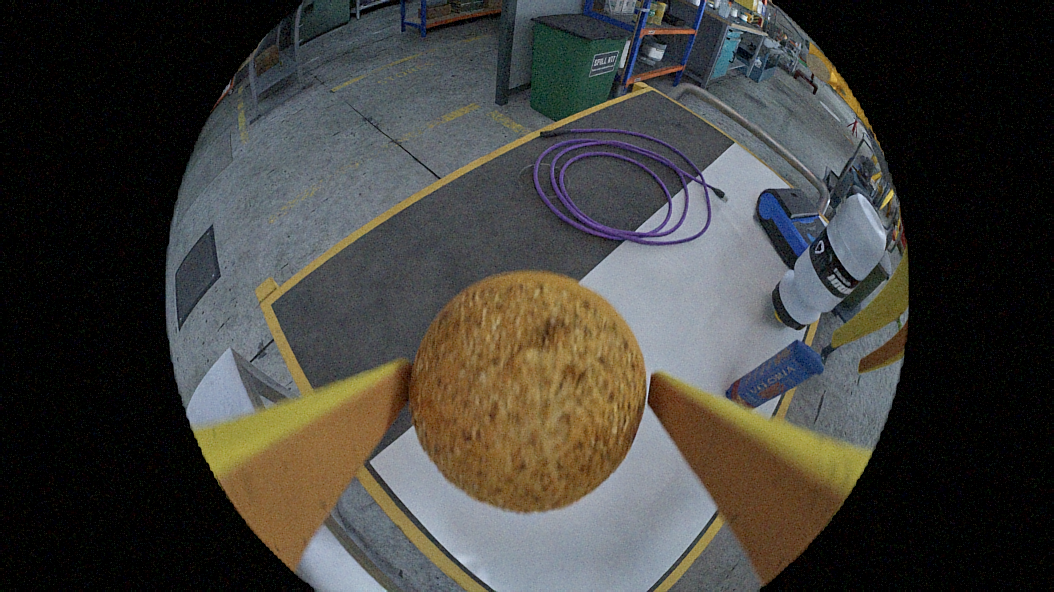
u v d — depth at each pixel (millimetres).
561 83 1778
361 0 3553
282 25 2537
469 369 86
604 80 1840
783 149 570
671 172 490
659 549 235
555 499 82
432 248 371
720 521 250
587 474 82
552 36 1571
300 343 297
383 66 2370
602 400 85
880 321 123
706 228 428
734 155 554
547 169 456
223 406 265
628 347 98
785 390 251
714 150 550
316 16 2760
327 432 53
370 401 73
